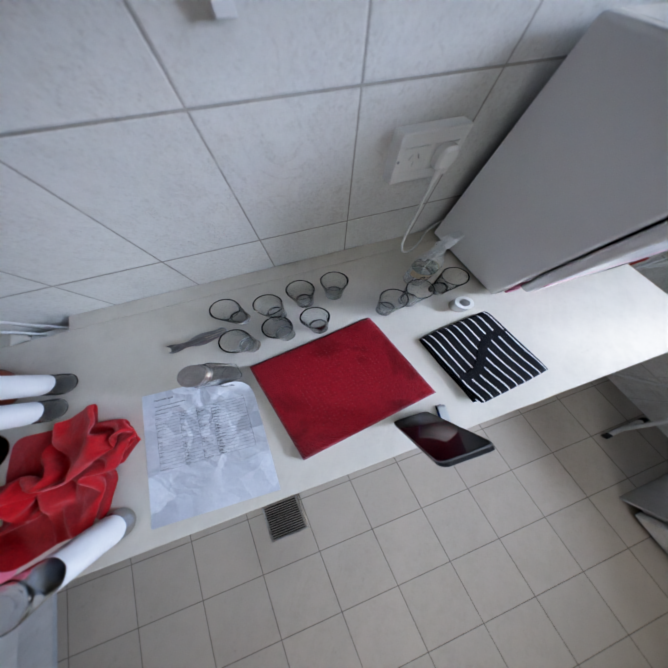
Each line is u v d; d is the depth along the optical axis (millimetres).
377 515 988
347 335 405
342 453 335
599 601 883
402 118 252
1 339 404
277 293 450
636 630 852
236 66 173
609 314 437
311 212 354
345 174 303
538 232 312
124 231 285
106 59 151
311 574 908
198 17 146
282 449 337
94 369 384
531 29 207
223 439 341
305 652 822
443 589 893
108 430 339
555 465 1072
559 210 279
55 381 345
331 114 226
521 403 367
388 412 350
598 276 475
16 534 293
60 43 140
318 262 483
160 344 403
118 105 174
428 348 398
